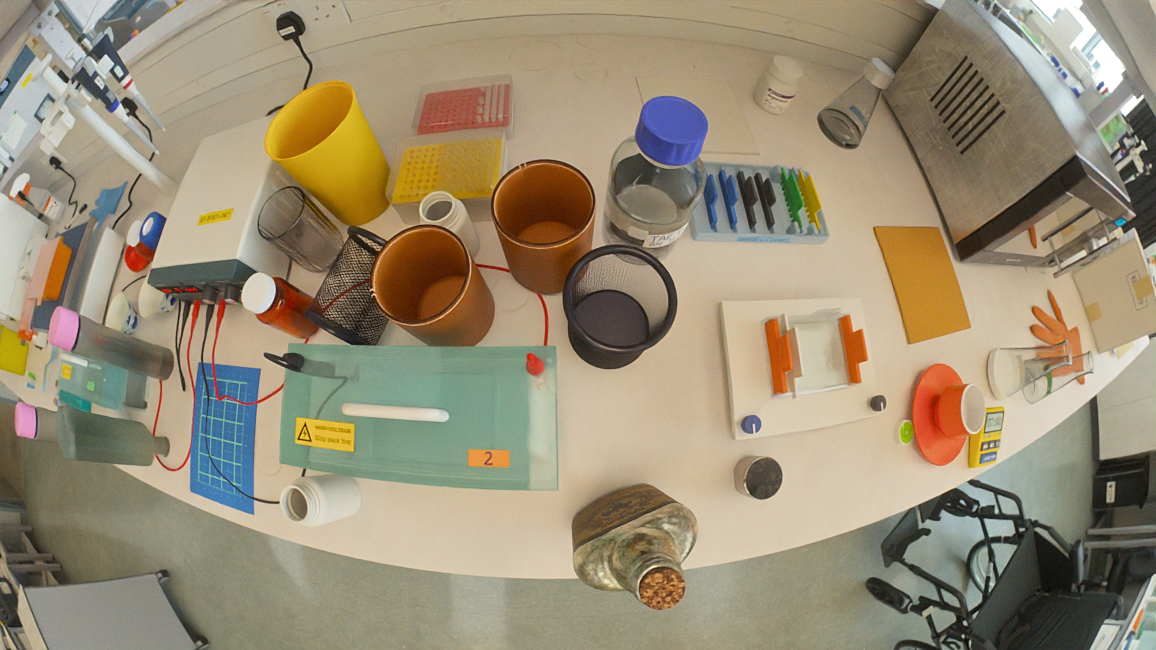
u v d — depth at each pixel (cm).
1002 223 31.3
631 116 49.2
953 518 99.1
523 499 33.9
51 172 48.0
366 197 40.1
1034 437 31.3
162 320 39.7
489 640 95.7
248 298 30.3
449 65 53.8
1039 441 103.3
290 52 51.0
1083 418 100.7
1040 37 123.0
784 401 34.4
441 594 101.3
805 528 31.7
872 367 35.1
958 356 37.2
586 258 31.0
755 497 30.6
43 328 28.0
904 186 46.6
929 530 84.4
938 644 59.7
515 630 97.3
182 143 52.8
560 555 32.0
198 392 36.1
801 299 37.9
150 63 39.6
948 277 40.6
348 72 54.9
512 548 32.2
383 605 98.5
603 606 100.5
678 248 42.5
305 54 50.5
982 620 44.3
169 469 32.1
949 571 89.9
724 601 99.1
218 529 102.1
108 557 82.8
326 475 30.9
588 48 54.7
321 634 91.4
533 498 33.9
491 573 31.2
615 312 39.4
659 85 50.8
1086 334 36.3
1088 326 36.9
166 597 83.9
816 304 37.7
